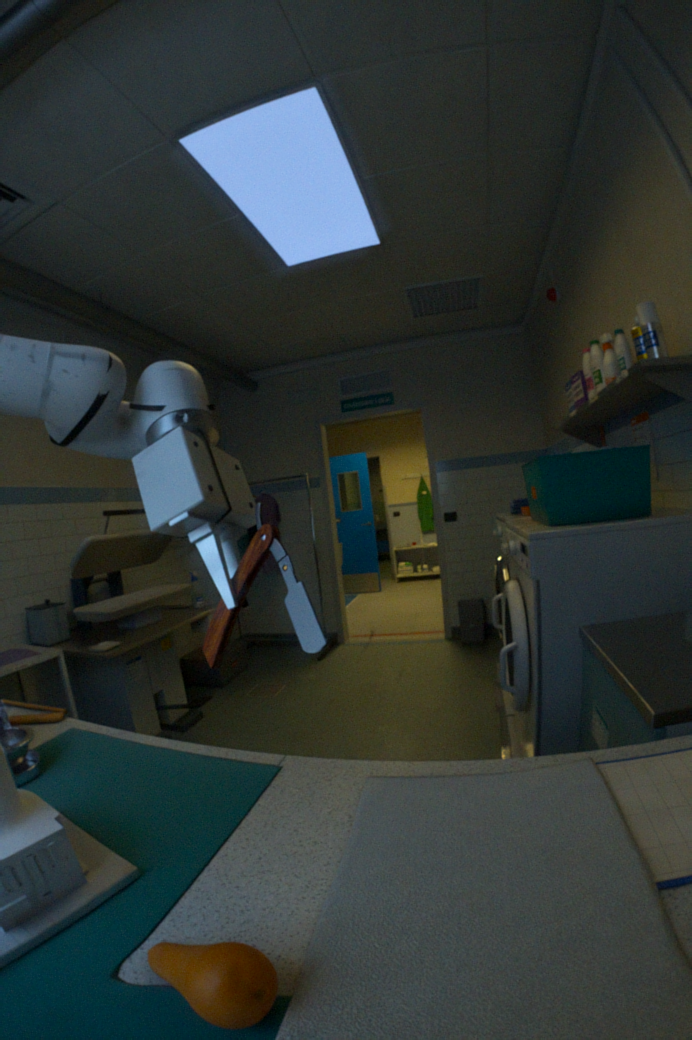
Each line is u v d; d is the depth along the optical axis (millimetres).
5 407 342
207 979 181
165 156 1313
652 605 971
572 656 1040
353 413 3960
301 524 4158
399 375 3829
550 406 3085
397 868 345
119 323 2347
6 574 1934
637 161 936
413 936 257
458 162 1514
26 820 306
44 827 301
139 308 2549
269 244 2078
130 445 462
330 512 4080
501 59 925
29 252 1660
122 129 1112
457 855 350
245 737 2349
